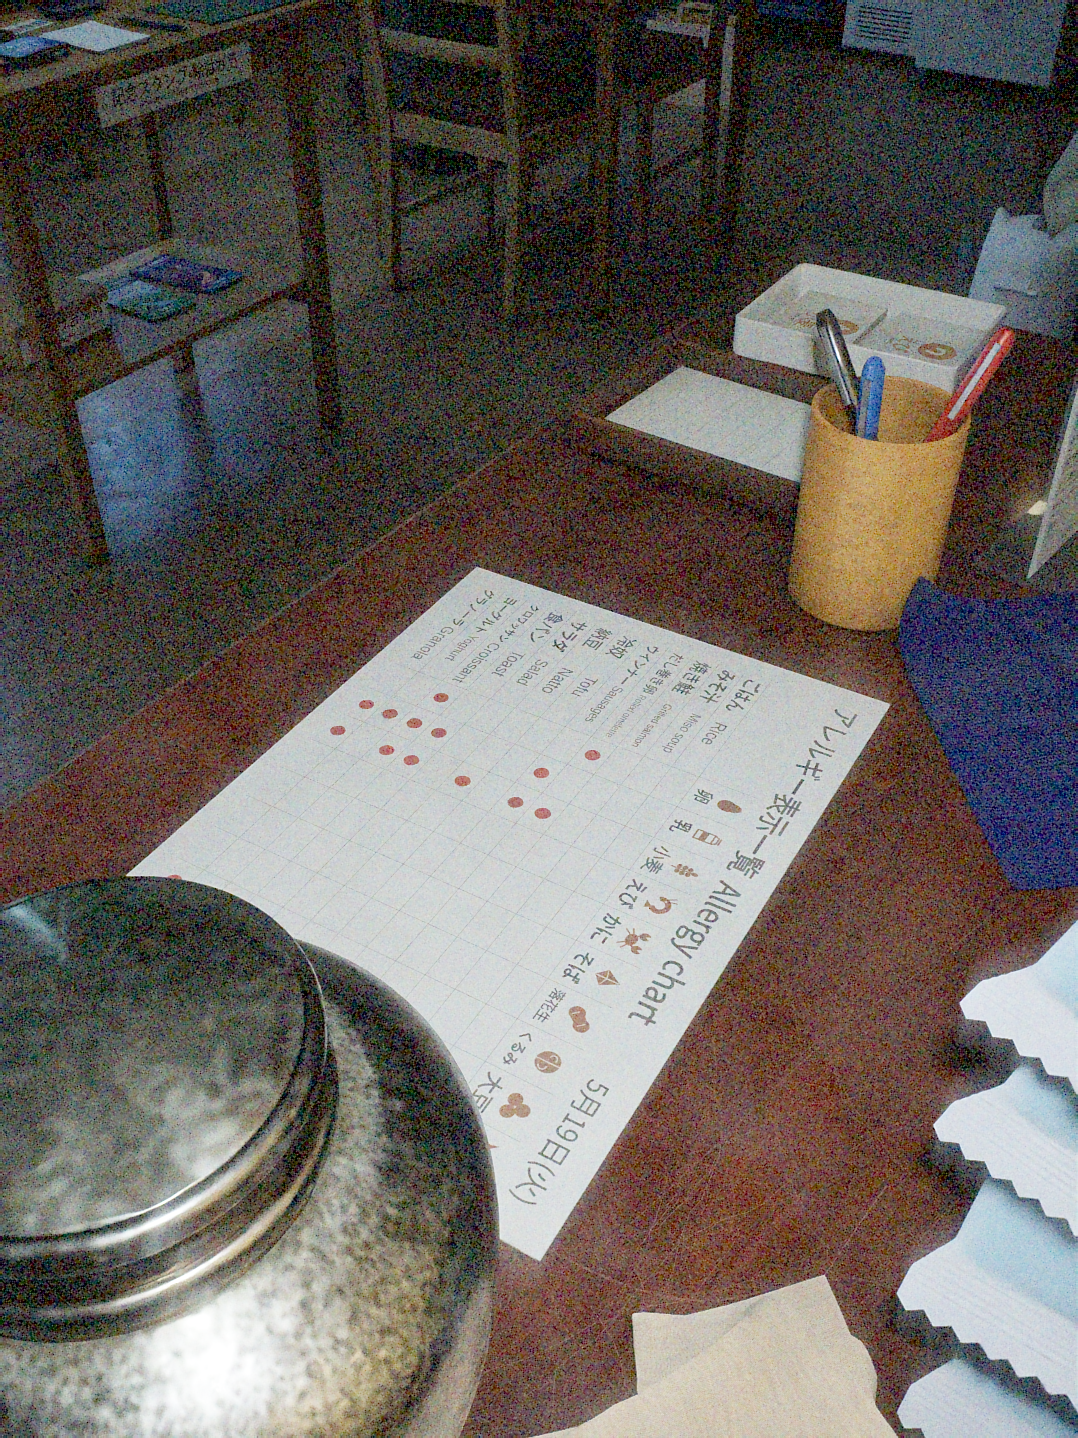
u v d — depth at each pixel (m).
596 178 3.154
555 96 3.220
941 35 4.776
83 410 2.971
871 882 0.520
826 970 0.487
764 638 0.639
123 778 0.563
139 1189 0.230
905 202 3.977
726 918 0.504
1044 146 4.373
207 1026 0.255
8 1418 0.234
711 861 0.526
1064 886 0.517
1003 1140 0.312
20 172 2.094
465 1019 0.468
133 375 3.102
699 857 0.528
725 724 0.589
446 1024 0.467
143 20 2.293
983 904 0.511
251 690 0.608
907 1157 0.429
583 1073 0.452
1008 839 0.536
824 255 3.664
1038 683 0.612
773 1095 0.447
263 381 3.081
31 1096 0.244
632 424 0.782
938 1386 0.363
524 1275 0.399
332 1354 0.247
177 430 2.903
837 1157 0.429
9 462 2.796
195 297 2.688
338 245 3.707
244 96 4.698
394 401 3.008
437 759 0.571
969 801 0.553
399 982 0.481
